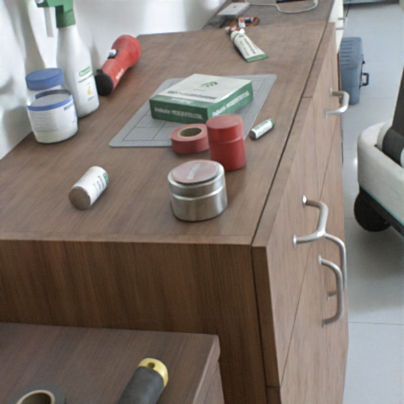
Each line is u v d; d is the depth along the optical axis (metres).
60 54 1.169
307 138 1.097
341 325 1.677
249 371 0.857
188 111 1.097
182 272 0.818
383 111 3.457
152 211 0.877
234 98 1.122
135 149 1.059
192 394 0.702
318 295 1.234
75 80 1.186
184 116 1.108
